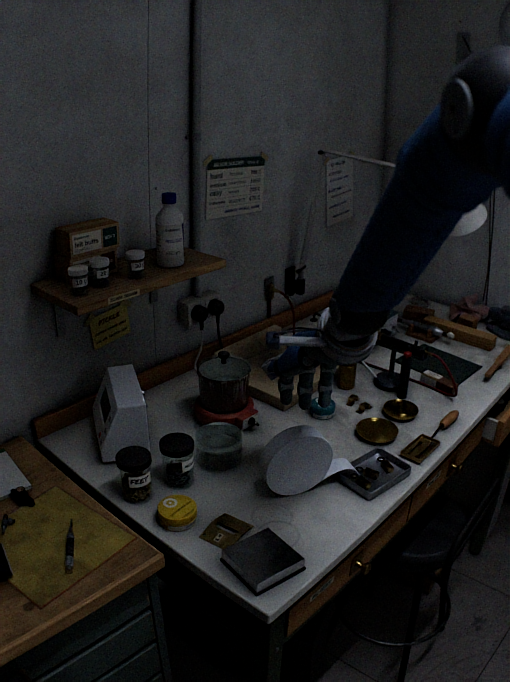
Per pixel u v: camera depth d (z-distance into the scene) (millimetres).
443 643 1734
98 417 1232
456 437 1279
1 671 744
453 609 1870
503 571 2020
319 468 1099
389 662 1680
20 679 778
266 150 1564
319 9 1548
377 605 1912
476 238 1870
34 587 832
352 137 1845
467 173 474
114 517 1002
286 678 1561
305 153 1691
